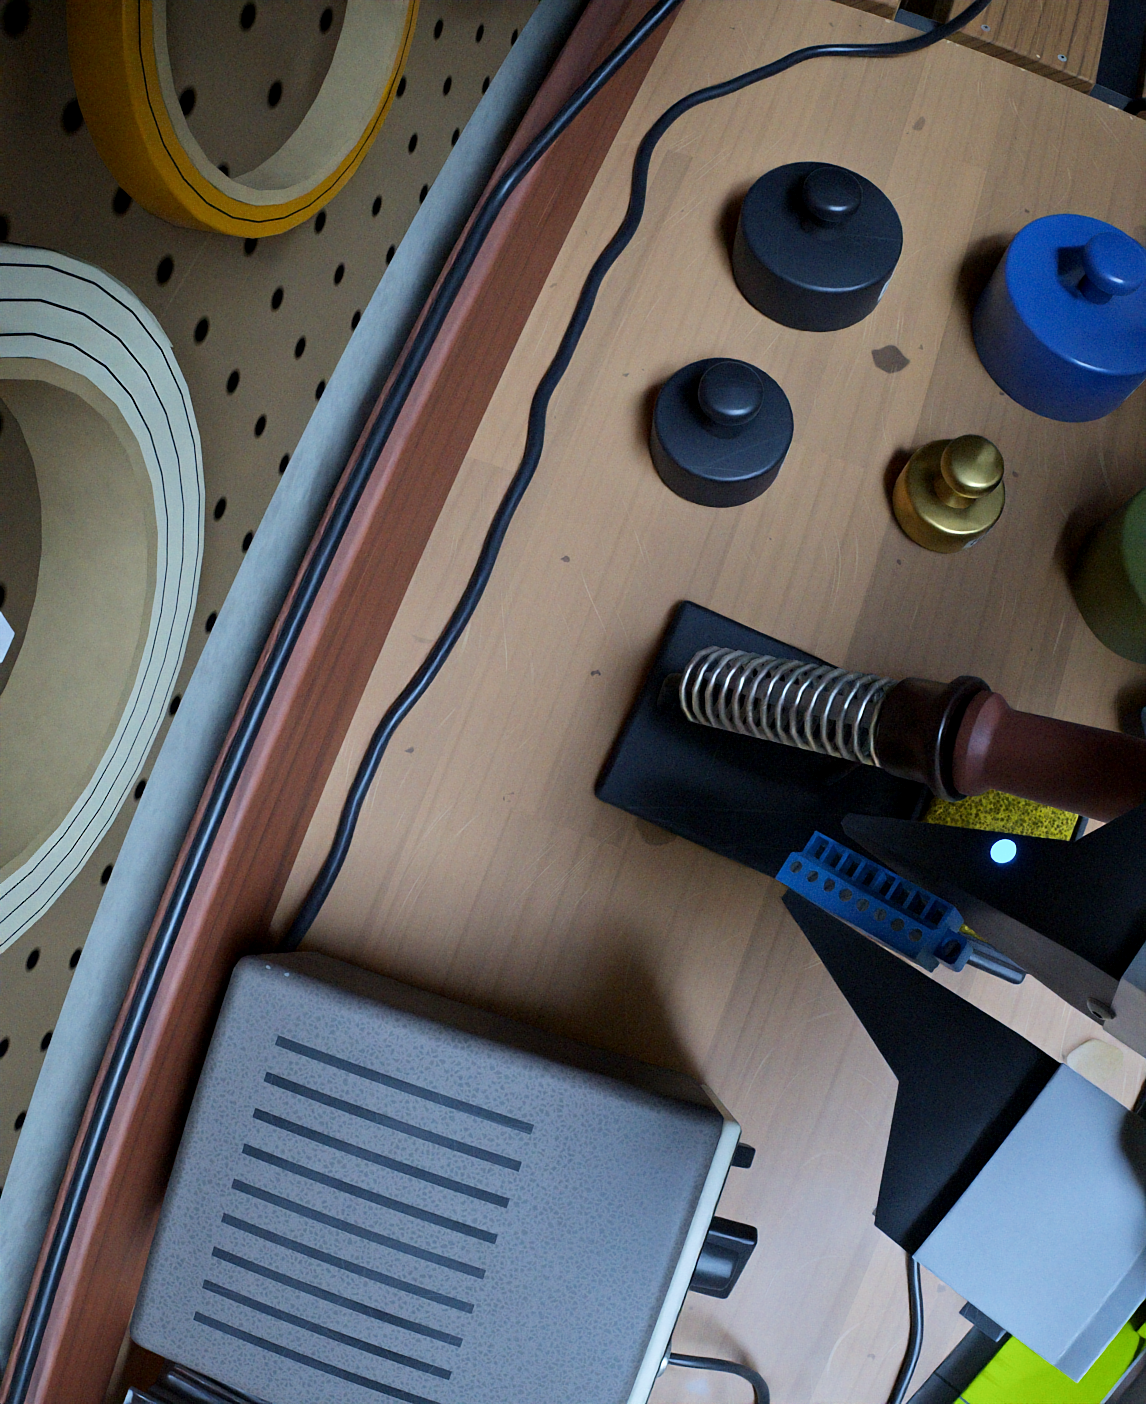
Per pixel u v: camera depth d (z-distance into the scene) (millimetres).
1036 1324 137
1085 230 389
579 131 386
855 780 384
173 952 309
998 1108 156
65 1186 295
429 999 343
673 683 348
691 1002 378
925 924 186
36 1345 280
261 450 289
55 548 175
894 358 425
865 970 182
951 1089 161
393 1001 306
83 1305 299
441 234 422
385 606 385
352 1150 286
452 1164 285
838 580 407
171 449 166
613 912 385
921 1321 351
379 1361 274
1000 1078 158
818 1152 368
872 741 282
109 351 143
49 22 140
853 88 453
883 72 456
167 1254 280
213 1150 286
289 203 189
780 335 427
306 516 403
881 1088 372
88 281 132
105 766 178
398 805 392
